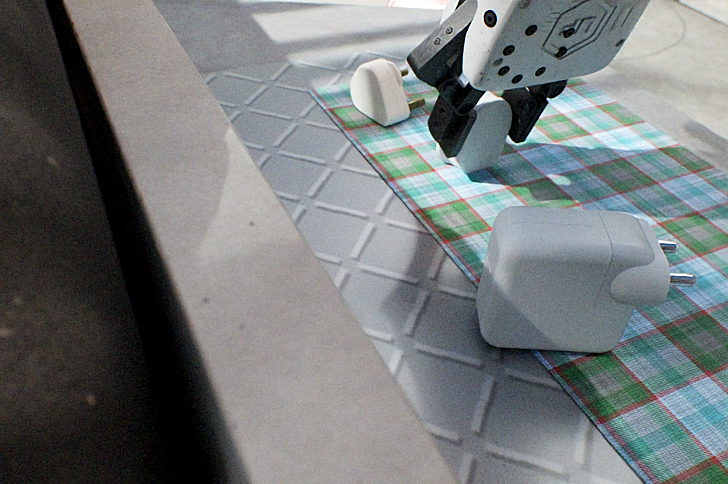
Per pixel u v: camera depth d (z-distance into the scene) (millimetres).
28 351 104
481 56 339
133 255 215
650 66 2581
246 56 570
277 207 152
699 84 2484
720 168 476
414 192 430
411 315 347
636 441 295
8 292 108
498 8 319
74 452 103
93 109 220
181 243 140
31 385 100
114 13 230
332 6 668
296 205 414
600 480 281
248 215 149
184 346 137
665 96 2393
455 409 304
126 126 175
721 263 393
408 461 104
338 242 389
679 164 474
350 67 565
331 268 372
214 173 161
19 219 110
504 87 361
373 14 658
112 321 126
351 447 106
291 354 119
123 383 122
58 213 121
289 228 146
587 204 430
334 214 409
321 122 492
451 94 382
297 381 115
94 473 107
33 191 115
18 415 97
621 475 283
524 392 314
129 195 171
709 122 2262
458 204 422
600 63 381
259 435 106
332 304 129
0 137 116
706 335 347
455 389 313
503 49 335
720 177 464
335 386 114
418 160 459
